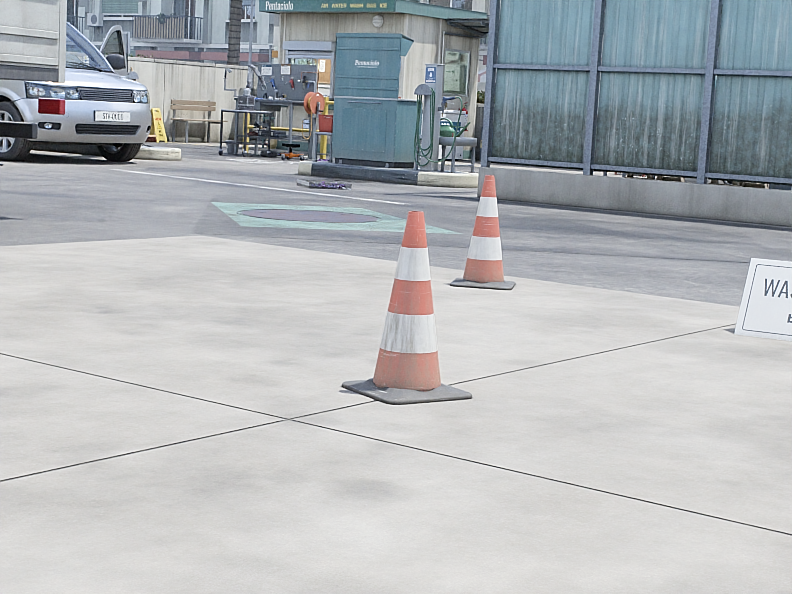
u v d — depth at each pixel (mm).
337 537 2638
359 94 16105
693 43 12358
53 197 10837
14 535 2551
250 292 5981
